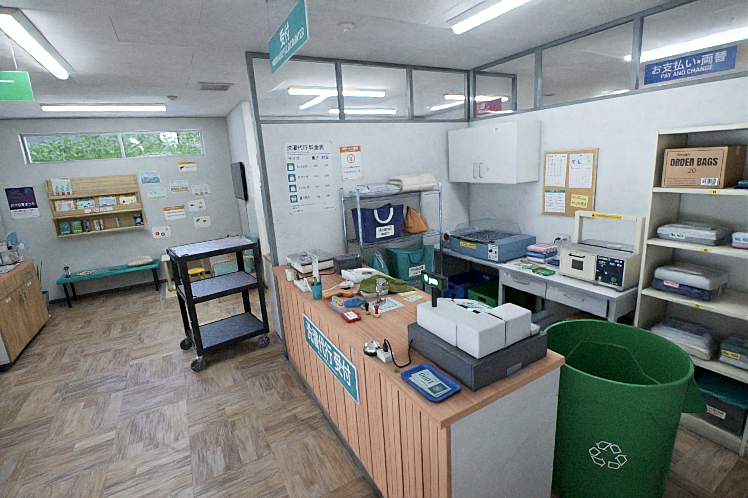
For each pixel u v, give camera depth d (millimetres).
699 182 1922
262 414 2552
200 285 3411
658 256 2286
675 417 1481
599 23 2557
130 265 5234
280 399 2708
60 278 4921
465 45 2913
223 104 4790
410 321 1851
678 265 2187
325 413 2475
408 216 3430
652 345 1793
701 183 1915
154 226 5647
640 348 1851
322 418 2475
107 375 3175
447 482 1231
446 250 3593
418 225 3407
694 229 2033
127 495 1948
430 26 2440
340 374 2000
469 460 1268
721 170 1835
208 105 4779
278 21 2185
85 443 2356
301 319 2585
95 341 3863
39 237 4961
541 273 2692
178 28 2173
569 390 1596
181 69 3039
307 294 2336
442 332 1433
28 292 3964
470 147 3453
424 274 1536
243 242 3374
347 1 1977
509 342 1346
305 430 2371
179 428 2456
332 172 3175
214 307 4637
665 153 2031
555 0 2121
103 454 2253
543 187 3178
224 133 5924
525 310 1389
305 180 3066
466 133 3468
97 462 2190
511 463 1406
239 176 5286
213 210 6038
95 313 4681
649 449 1506
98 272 5112
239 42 2498
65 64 2608
